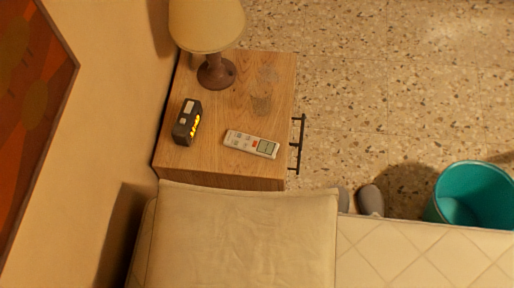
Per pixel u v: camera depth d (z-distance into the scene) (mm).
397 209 1709
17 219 631
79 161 858
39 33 645
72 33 788
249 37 2148
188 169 1236
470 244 1062
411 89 1959
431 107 1910
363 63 2038
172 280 815
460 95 1931
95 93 897
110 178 1011
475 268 1036
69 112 803
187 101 1261
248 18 2205
